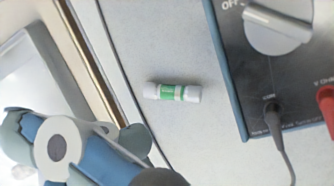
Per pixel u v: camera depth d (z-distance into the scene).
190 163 0.390
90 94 0.463
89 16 0.364
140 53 0.360
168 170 0.177
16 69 0.485
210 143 0.372
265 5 0.259
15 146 0.207
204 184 0.394
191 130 0.373
